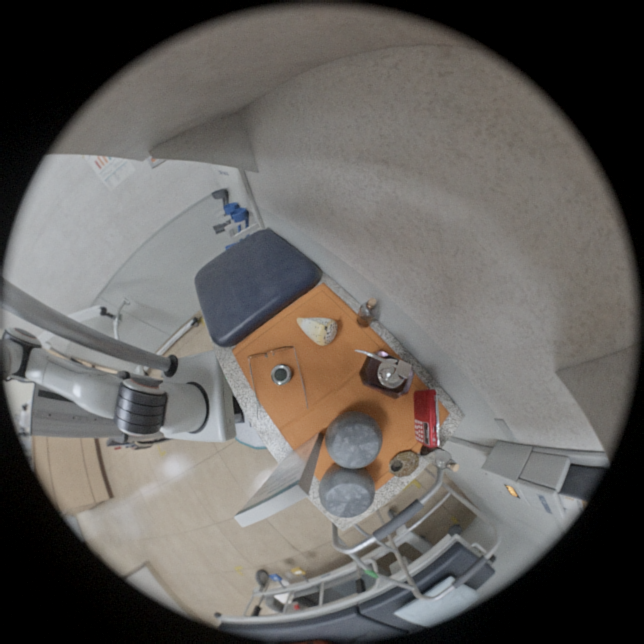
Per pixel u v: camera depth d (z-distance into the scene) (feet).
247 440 2.631
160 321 3.848
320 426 0.985
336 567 1.403
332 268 1.409
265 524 2.193
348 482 0.626
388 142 0.343
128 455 2.650
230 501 2.477
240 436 2.668
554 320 0.201
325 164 0.628
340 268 1.295
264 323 1.375
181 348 4.597
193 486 2.571
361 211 0.712
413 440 0.867
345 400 1.050
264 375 1.169
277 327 1.335
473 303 0.502
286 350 1.243
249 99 0.391
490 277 0.381
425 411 0.802
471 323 0.557
